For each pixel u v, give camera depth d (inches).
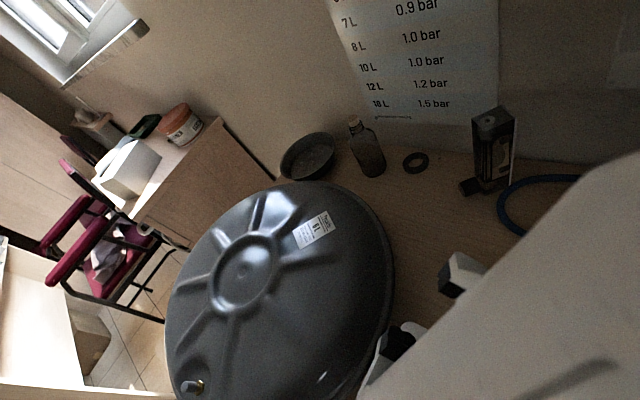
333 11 11.74
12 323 48.88
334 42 13.31
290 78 17.47
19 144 72.20
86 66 34.45
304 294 10.56
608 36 7.61
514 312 2.23
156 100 35.52
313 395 9.20
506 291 2.45
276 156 30.02
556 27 8.17
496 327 2.34
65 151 79.97
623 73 3.87
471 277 3.78
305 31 13.65
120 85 38.34
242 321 11.17
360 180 16.96
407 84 12.98
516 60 9.64
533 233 2.51
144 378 57.20
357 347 9.54
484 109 11.88
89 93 54.51
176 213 28.36
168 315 13.75
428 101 13.16
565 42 8.36
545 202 11.29
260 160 33.91
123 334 68.57
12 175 72.84
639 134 9.29
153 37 21.99
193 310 12.92
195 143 27.65
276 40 15.23
